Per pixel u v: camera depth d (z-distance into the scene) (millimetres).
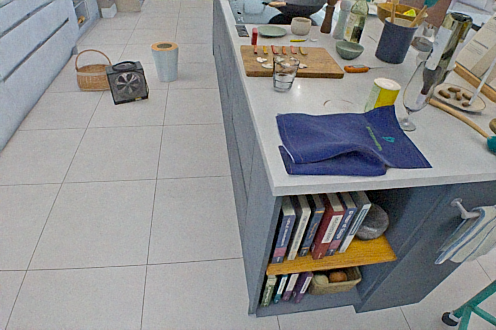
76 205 1678
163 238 1555
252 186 1023
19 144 2053
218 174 1947
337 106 896
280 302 1199
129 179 1864
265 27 1403
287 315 1289
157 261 1451
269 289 1071
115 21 4278
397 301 1278
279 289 1101
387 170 685
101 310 1249
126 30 3985
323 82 1015
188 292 1343
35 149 2023
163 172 1930
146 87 2537
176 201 1752
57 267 1382
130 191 1788
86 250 1466
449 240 866
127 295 1311
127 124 2311
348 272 1273
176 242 1542
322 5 1530
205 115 2468
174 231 1593
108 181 1839
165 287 1354
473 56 1156
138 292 1325
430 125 850
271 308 1178
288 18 1583
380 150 737
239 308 1302
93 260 1428
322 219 872
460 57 1217
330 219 816
